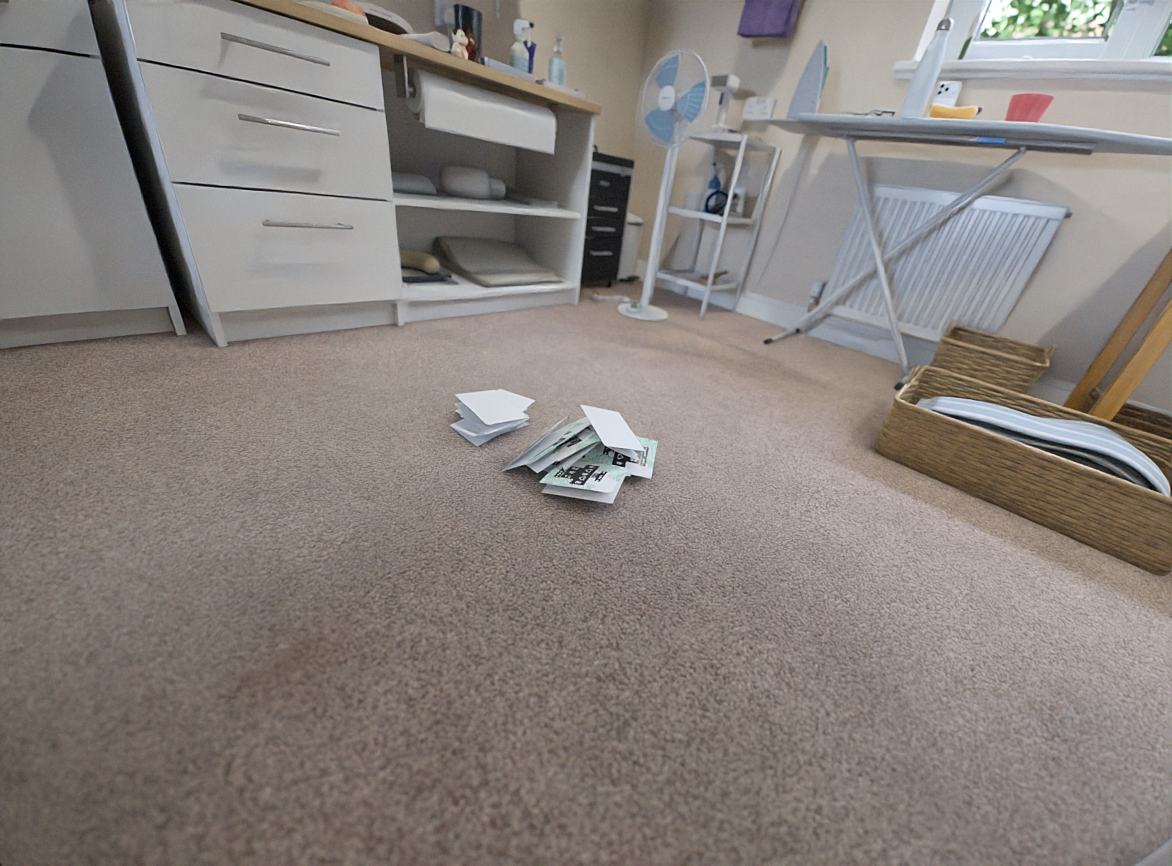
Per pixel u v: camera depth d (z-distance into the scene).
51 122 0.922
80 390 0.937
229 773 0.438
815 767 0.520
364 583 0.637
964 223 1.726
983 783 0.534
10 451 0.758
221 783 0.430
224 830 0.402
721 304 2.551
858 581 0.789
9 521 0.641
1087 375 1.622
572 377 1.370
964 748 0.566
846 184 2.021
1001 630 0.744
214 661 0.523
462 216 2.031
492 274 1.864
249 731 0.469
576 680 0.561
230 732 0.466
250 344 1.234
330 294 1.318
